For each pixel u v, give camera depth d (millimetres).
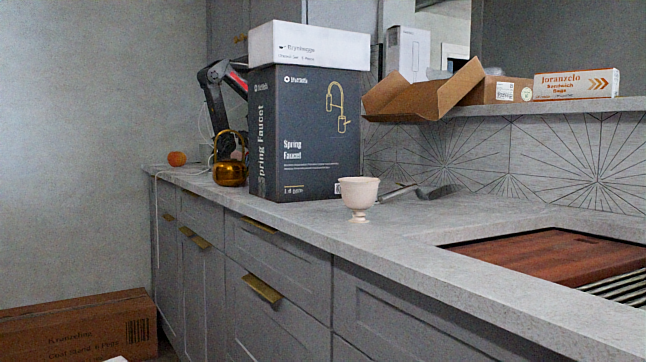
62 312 2082
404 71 1657
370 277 736
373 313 744
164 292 2206
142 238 2444
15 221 2144
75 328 2006
